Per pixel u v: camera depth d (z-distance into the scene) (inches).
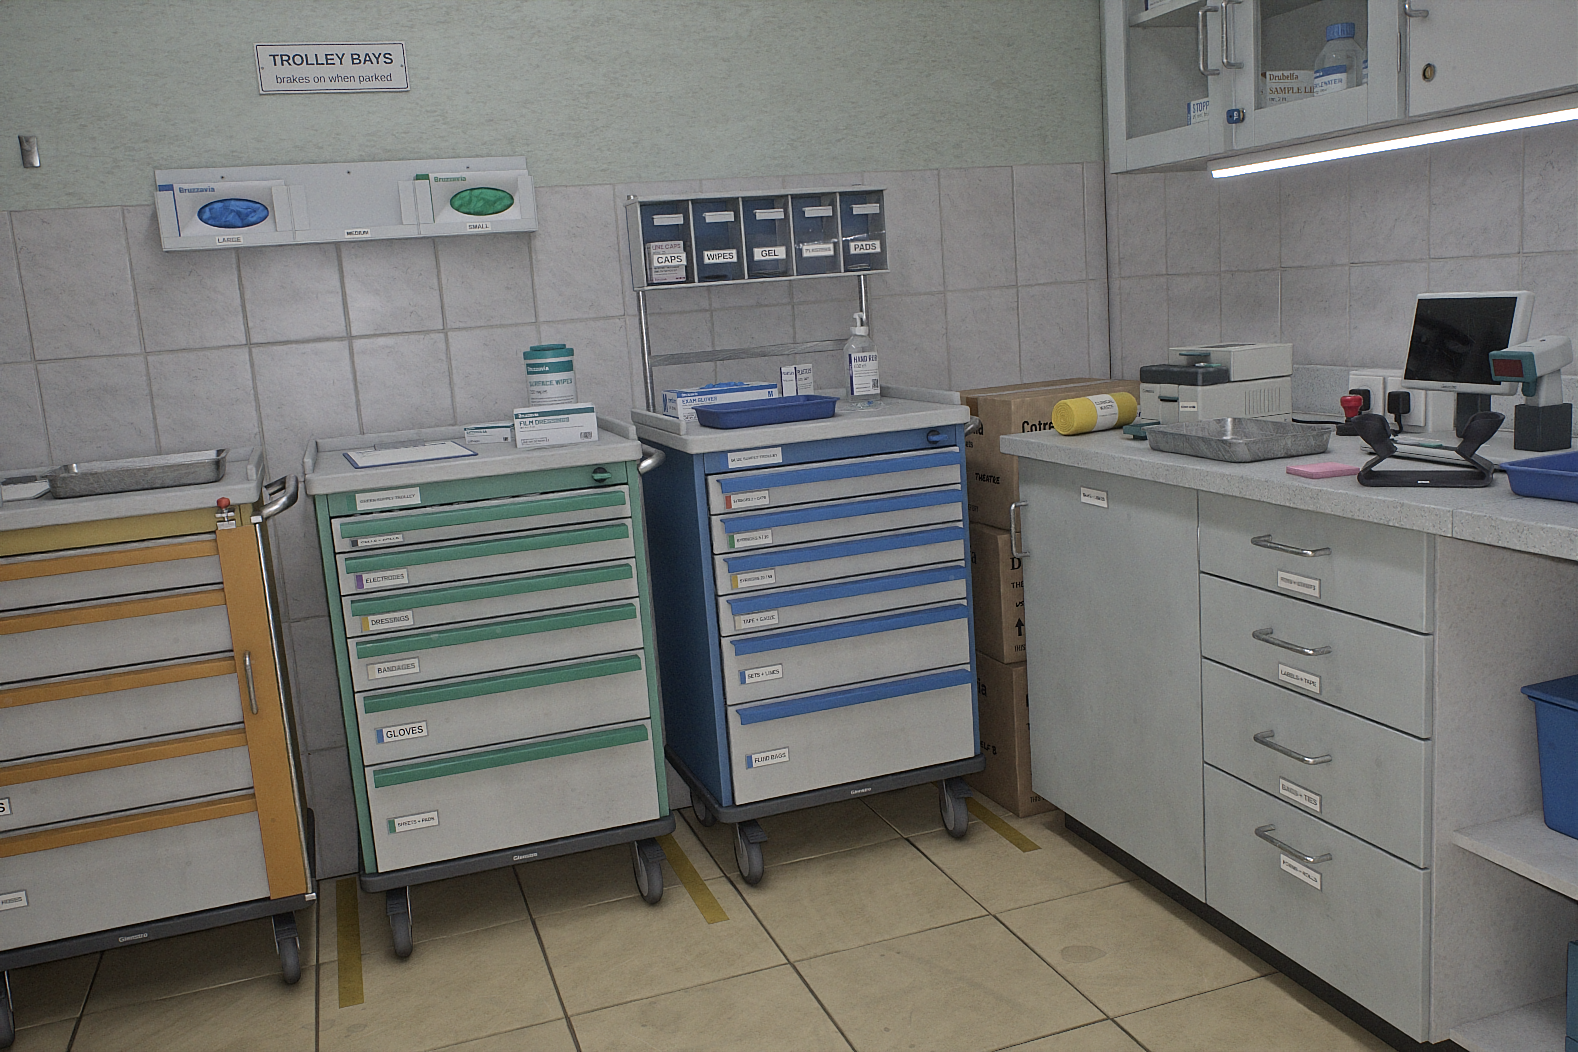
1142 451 94.39
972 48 127.78
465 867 101.84
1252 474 80.90
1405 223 98.27
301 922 110.17
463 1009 94.46
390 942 105.46
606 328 119.94
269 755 94.09
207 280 108.68
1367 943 78.11
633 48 117.31
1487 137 90.58
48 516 88.67
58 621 88.76
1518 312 77.52
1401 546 71.67
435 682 99.29
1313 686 79.64
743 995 93.54
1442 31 76.41
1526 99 73.67
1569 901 77.23
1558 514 62.83
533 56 114.63
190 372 109.23
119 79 104.65
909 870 111.45
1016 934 99.42
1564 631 74.09
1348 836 78.51
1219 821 90.48
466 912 109.75
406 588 97.73
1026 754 119.52
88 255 105.61
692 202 116.46
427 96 112.28
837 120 124.36
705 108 120.14
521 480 99.88
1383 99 81.17
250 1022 94.83
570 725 103.05
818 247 117.27
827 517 105.76
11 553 89.08
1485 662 72.48
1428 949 74.25
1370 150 85.94
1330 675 78.23
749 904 107.49
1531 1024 75.19
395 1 110.42
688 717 115.68
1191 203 121.71
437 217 110.92
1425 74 77.89
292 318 111.20
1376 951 77.47
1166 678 94.33
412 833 100.34
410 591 97.75
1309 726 80.55
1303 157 91.63
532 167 115.90
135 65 104.87
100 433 107.68
